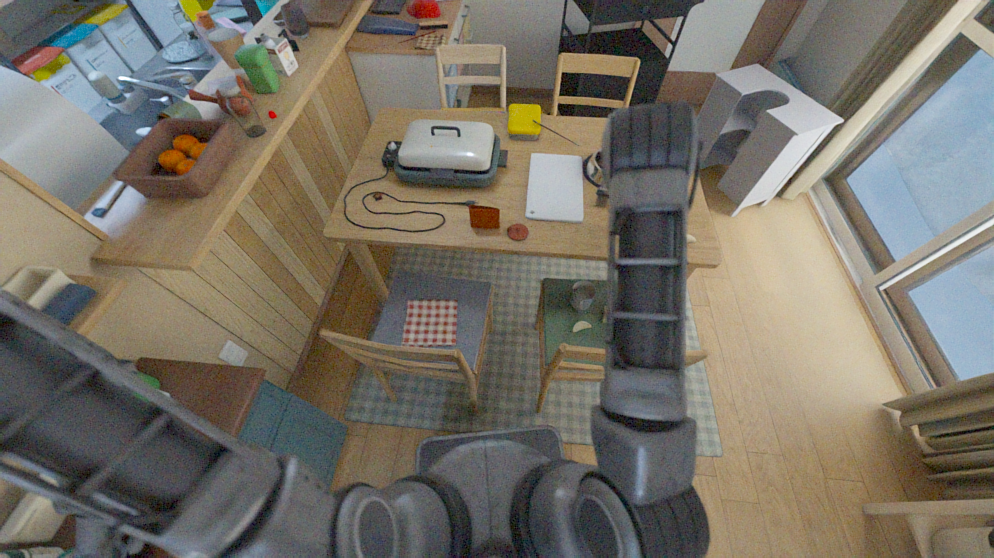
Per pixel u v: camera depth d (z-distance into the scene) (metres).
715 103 2.129
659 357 0.435
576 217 1.313
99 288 0.769
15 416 0.267
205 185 0.964
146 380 0.905
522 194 1.397
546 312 1.422
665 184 0.430
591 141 1.567
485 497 0.640
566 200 1.359
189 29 1.570
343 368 1.771
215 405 0.913
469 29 2.603
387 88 2.116
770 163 1.942
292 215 1.608
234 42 1.225
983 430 1.403
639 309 0.442
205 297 1.190
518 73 2.897
